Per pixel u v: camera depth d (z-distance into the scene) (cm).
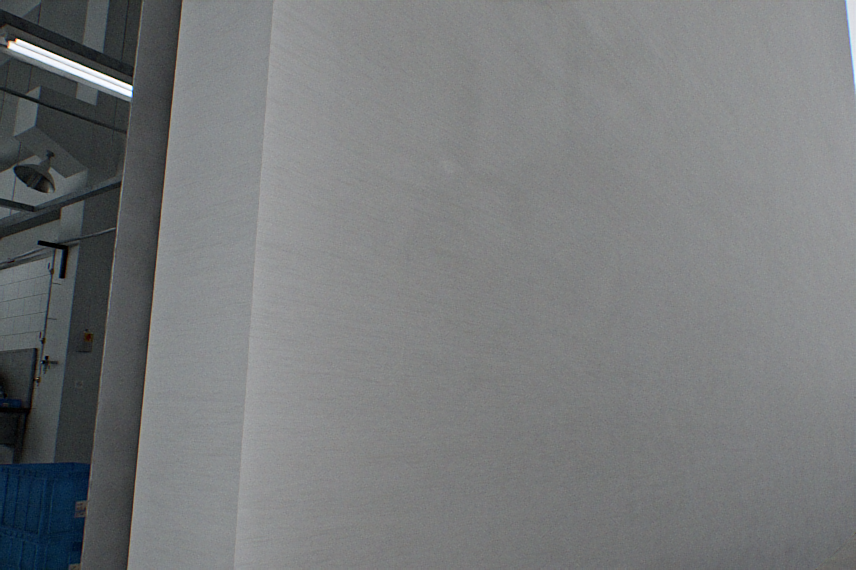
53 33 353.9
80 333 693.8
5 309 789.1
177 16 131.8
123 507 114.2
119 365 116.0
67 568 237.0
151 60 126.4
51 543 233.2
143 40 125.5
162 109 127.3
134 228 120.6
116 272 117.2
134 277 119.7
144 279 121.2
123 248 118.6
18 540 240.0
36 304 742.3
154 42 127.3
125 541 113.8
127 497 114.9
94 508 110.4
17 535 241.0
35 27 346.9
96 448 111.6
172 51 130.2
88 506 109.6
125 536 113.9
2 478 255.2
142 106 124.1
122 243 118.6
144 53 125.4
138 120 123.2
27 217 673.7
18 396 725.4
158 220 124.5
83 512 243.3
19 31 341.0
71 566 238.2
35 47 344.8
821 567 392.9
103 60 374.4
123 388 116.2
